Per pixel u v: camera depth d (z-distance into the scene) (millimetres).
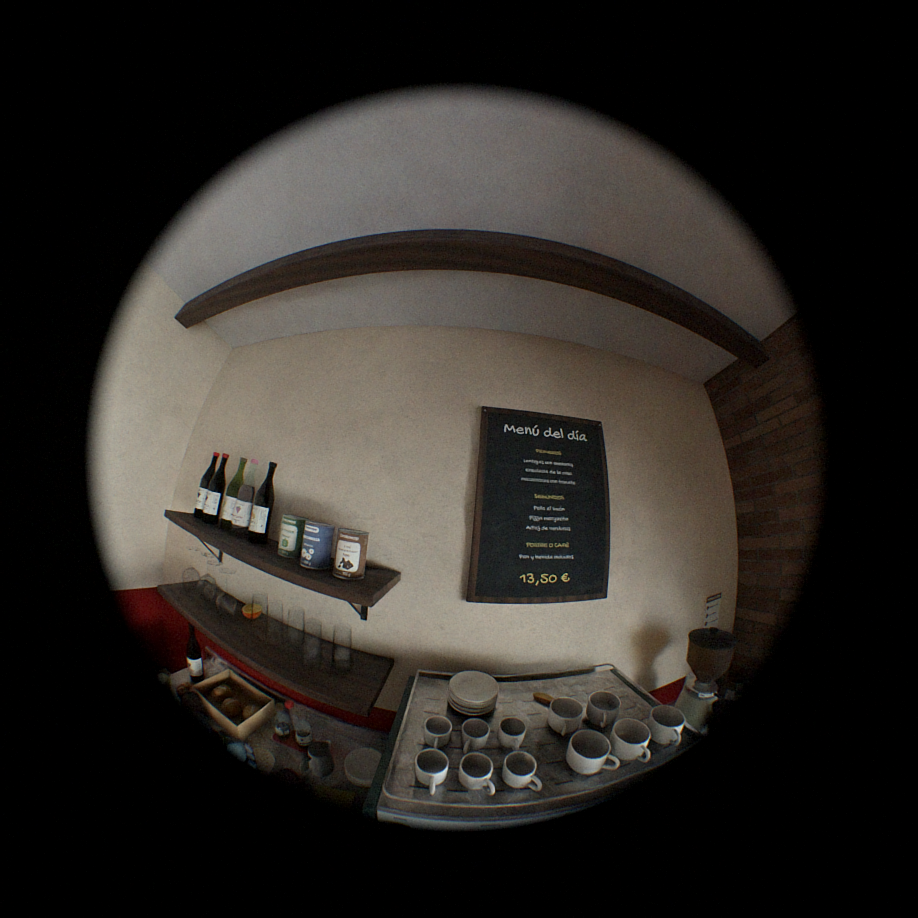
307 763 244
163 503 641
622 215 366
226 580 608
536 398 860
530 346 950
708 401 895
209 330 811
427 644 587
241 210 317
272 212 373
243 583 613
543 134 213
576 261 495
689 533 672
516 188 380
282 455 787
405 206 455
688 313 506
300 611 601
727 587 566
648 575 633
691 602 573
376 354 936
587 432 785
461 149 283
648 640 546
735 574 580
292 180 293
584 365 923
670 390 901
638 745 149
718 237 260
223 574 615
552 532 676
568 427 791
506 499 711
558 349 949
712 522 678
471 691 409
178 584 433
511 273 587
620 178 262
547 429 788
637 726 201
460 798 128
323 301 821
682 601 581
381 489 748
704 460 776
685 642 514
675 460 778
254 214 353
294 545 541
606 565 634
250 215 350
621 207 344
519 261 540
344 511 723
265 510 588
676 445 801
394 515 722
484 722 298
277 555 506
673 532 679
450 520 718
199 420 860
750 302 372
